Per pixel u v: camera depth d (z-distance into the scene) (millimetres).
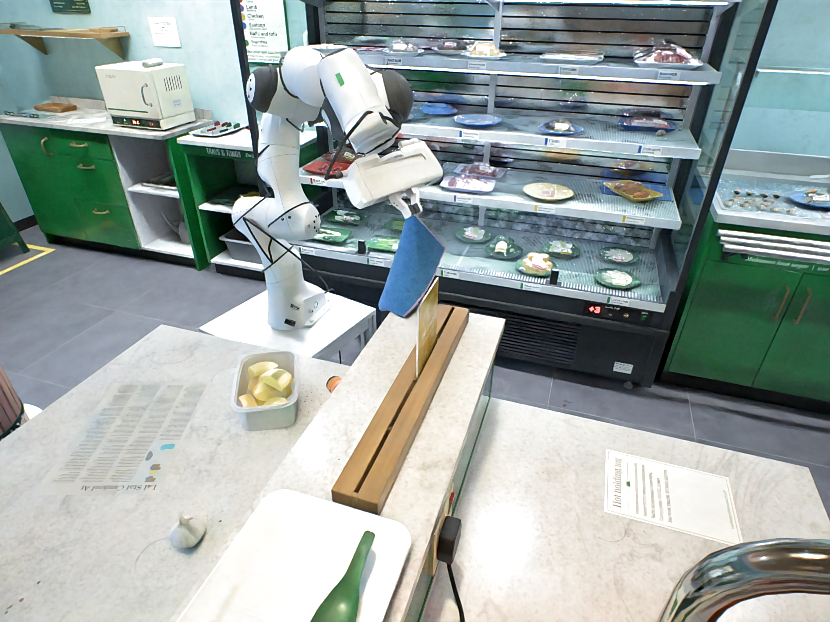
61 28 3186
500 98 2486
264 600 527
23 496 877
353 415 766
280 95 1266
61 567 771
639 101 2309
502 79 2441
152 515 848
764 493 899
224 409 1063
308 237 1430
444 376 845
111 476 914
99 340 2680
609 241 2667
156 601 730
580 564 784
